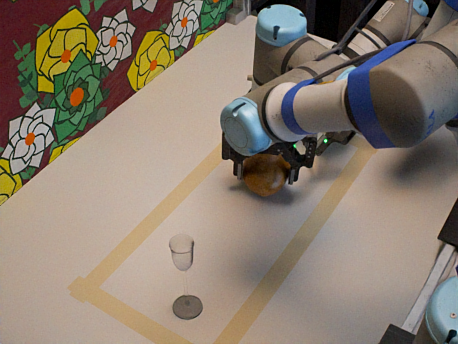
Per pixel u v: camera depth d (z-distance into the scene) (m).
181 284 0.904
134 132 1.146
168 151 1.108
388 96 0.522
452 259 0.882
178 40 1.288
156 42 1.226
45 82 1.006
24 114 0.992
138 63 1.203
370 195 1.025
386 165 1.075
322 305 0.874
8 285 0.901
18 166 1.025
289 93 0.665
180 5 1.245
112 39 1.109
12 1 0.876
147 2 1.152
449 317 0.557
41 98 1.012
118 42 1.127
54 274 0.917
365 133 0.564
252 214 0.999
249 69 1.282
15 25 0.901
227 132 0.724
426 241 0.952
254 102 0.697
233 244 0.956
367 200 1.017
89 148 1.117
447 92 0.524
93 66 1.094
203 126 1.155
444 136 1.129
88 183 1.054
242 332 0.845
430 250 0.939
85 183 1.054
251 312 0.868
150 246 0.955
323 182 1.048
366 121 0.553
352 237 0.962
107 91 1.155
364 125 0.558
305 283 0.902
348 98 0.573
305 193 1.030
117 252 0.947
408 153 1.096
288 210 1.004
